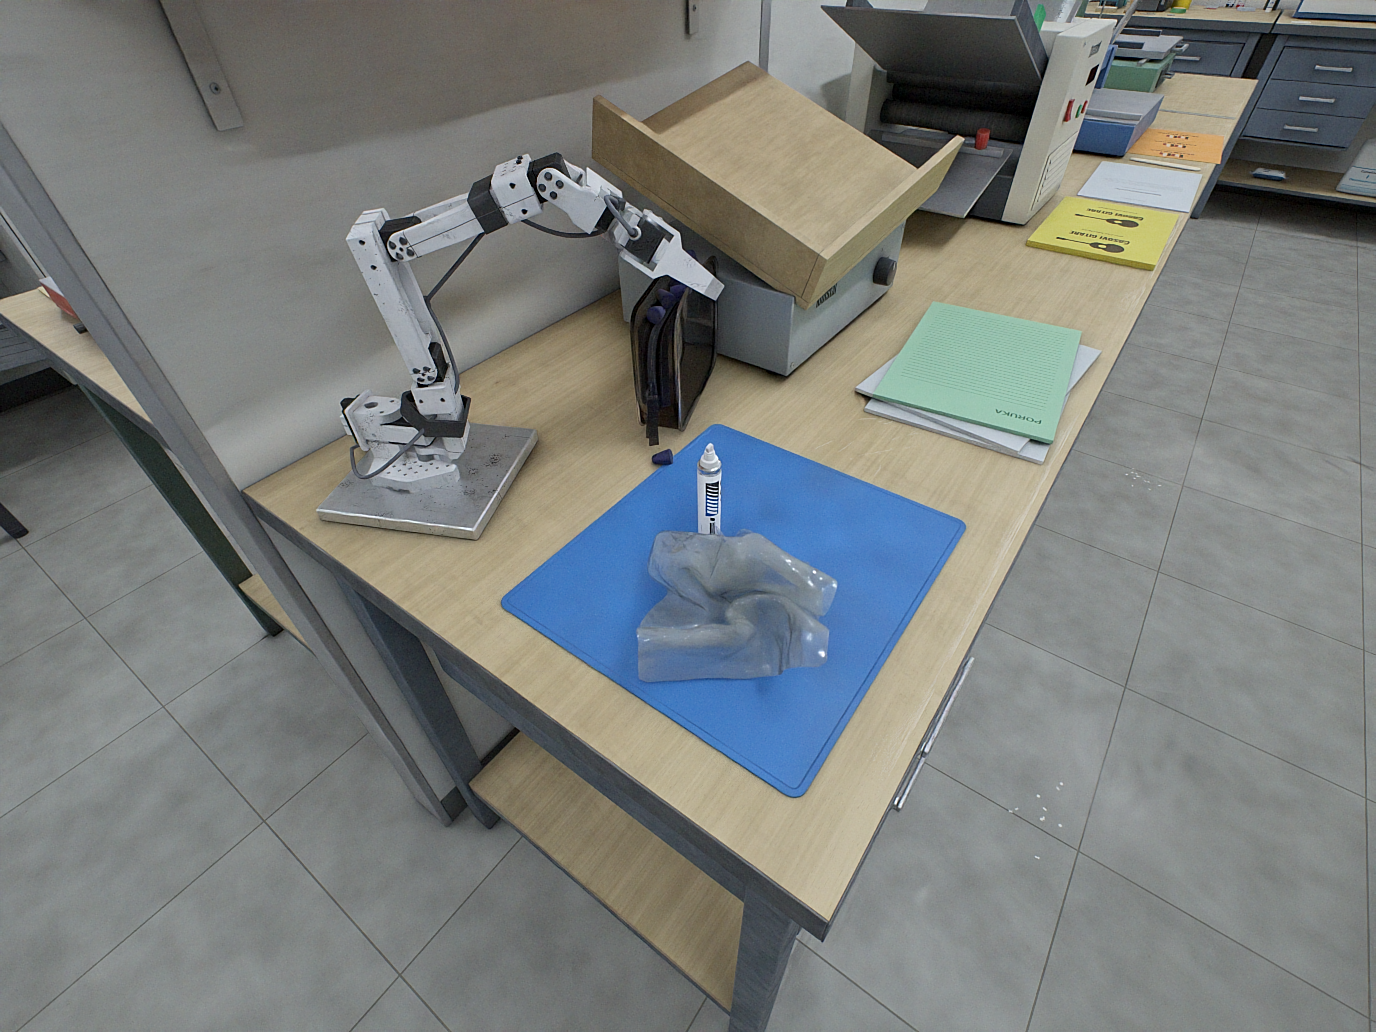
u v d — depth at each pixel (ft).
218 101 1.851
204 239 1.971
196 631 5.507
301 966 3.745
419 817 4.353
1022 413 2.549
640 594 1.957
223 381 2.168
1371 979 3.639
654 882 3.441
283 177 2.074
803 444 2.504
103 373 2.956
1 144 1.564
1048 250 3.870
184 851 4.213
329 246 2.269
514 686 1.738
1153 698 4.937
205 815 4.380
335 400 2.510
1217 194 13.356
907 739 1.614
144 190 1.815
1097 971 3.682
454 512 2.165
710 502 2.002
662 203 2.675
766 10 3.636
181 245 1.932
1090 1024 3.508
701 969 3.156
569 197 1.716
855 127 4.363
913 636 1.841
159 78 1.749
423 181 2.448
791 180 2.852
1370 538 6.142
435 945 3.813
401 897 4.001
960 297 3.422
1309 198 12.794
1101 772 4.523
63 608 5.708
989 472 2.367
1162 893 3.967
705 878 3.452
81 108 1.655
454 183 2.551
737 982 2.524
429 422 2.094
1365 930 3.812
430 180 2.468
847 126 3.100
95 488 6.903
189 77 1.798
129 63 1.692
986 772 4.532
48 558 6.156
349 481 2.290
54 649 5.389
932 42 3.480
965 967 3.703
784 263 2.479
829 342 3.086
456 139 2.487
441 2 2.248
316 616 2.819
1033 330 3.042
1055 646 5.293
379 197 2.340
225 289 2.068
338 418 2.549
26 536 6.379
